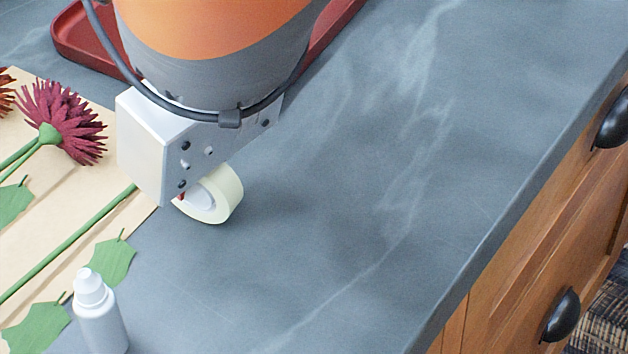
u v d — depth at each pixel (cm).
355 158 69.8
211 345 59.1
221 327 60.0
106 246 64.3
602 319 166.6
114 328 56.5
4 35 80.9
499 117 72.2
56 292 62.2
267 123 60.6
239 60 44.6
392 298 61.1
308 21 44.3
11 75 77.1
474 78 75.3
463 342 83.8
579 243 123.5
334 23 77.8
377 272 62.6
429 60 77.0
